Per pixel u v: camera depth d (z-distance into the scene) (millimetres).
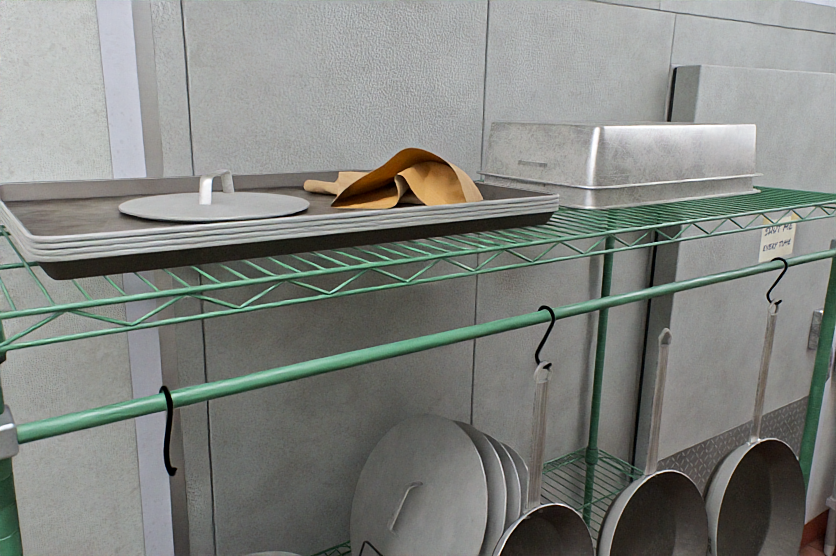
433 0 1401
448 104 1477
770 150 2093
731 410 2296
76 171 1089
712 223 1998
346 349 1458
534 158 1227
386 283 1482
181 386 1265
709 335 2119
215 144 1205
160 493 1281
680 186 1258
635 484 1092
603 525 1079
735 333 2206
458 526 1274
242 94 1215
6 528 571
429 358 1599
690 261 1975
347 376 1474
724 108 1911
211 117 1192
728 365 2223
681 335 2029
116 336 1177
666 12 1824
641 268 1999
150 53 1114
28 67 1024
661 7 1810
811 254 1260
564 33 1629
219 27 1169
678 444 2147
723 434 2295
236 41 1190
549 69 1626
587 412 1995
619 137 1142
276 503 1437
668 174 1227
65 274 622
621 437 2121
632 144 1163
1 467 559
